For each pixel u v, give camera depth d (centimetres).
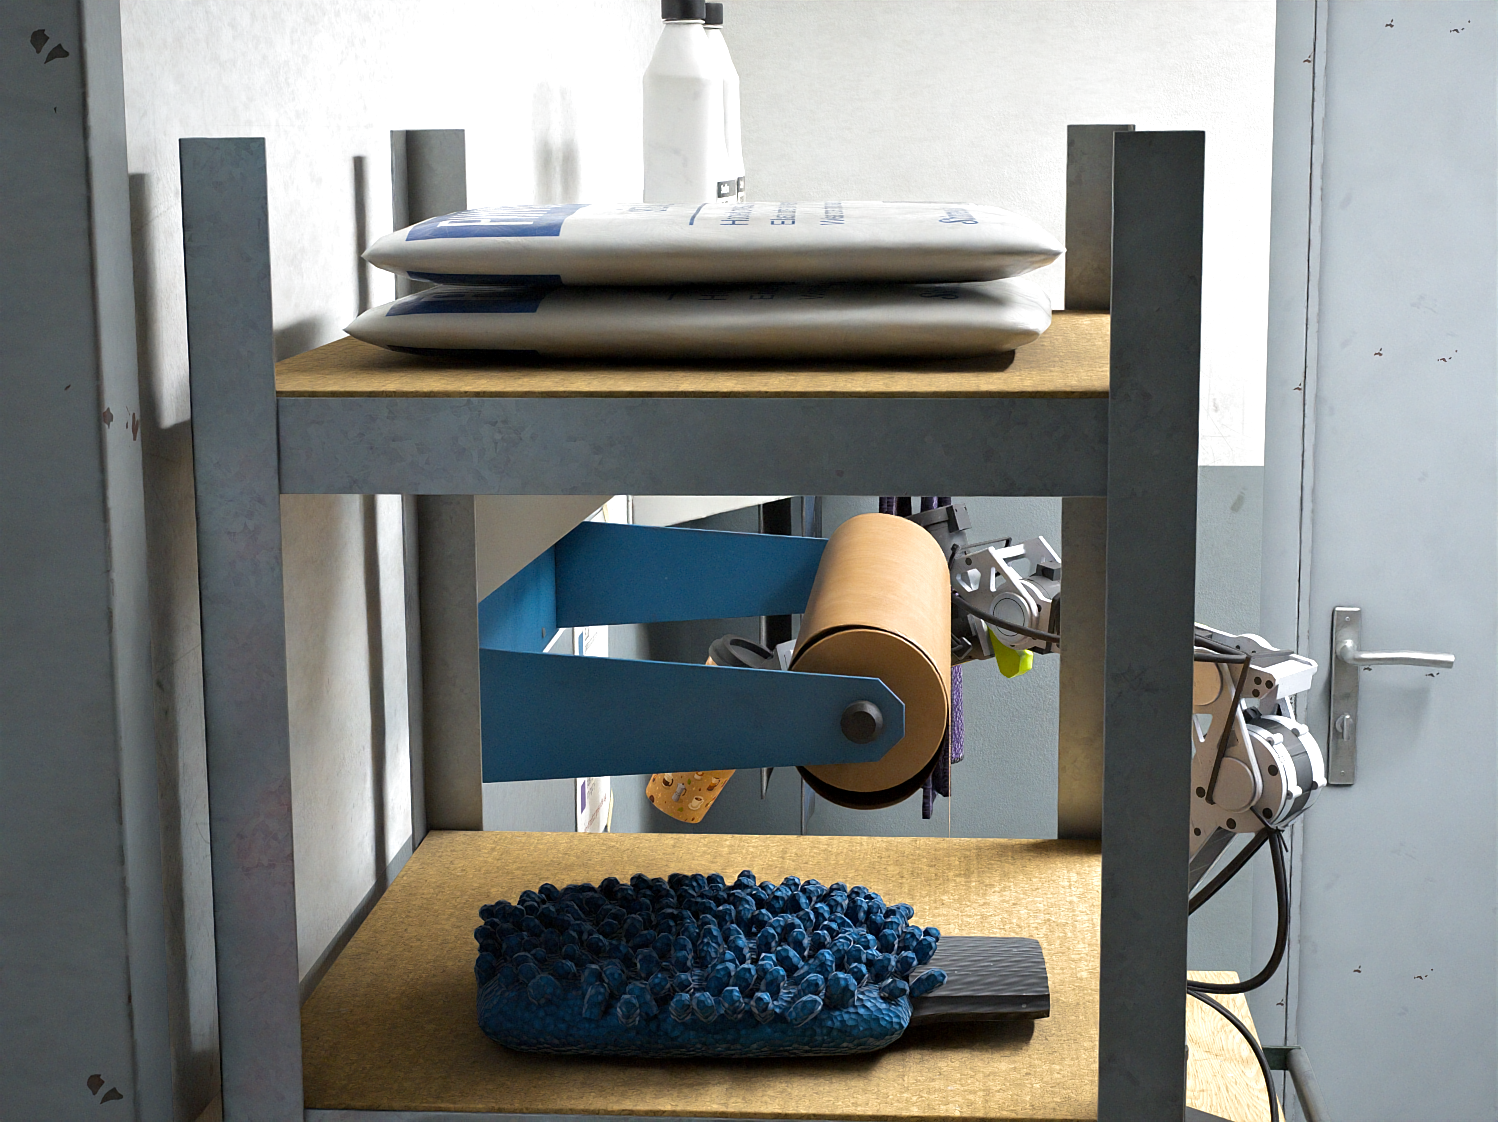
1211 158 305.2
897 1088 108.7
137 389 99.6
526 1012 110.7
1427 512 321.6
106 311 95.9
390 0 147.9
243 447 102.9
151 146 104.1
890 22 305.5
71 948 99.4
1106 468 100.5
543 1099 107.8
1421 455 320.5
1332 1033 334.1
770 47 307.1
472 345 110.6
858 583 172.6
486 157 178.5
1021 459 100.7
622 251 109.4
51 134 94.1
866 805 161.9
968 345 108.2
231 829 105.7
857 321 108.3
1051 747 318.9
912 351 109.0
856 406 100.9
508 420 102.1
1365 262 317.0
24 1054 100.3
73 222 94.6
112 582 96.9
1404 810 328.3
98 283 95.1
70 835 98.6
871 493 101.4
